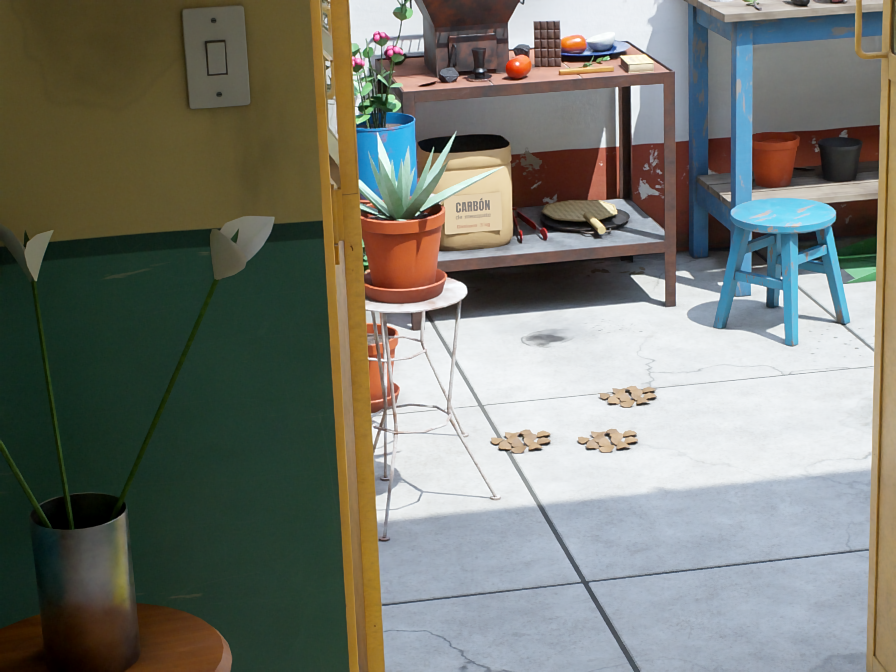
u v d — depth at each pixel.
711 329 5.381
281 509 2.576
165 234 2.447
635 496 4.364
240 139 2.429
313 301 2.504
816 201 5.368
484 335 5.406
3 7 2.337
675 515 4.263
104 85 2.383
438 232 4.142
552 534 4.197
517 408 4.887
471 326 5.481
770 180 5.745
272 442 2.548
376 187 4.401
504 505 4.346
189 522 2.560
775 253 5.440
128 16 2.364
